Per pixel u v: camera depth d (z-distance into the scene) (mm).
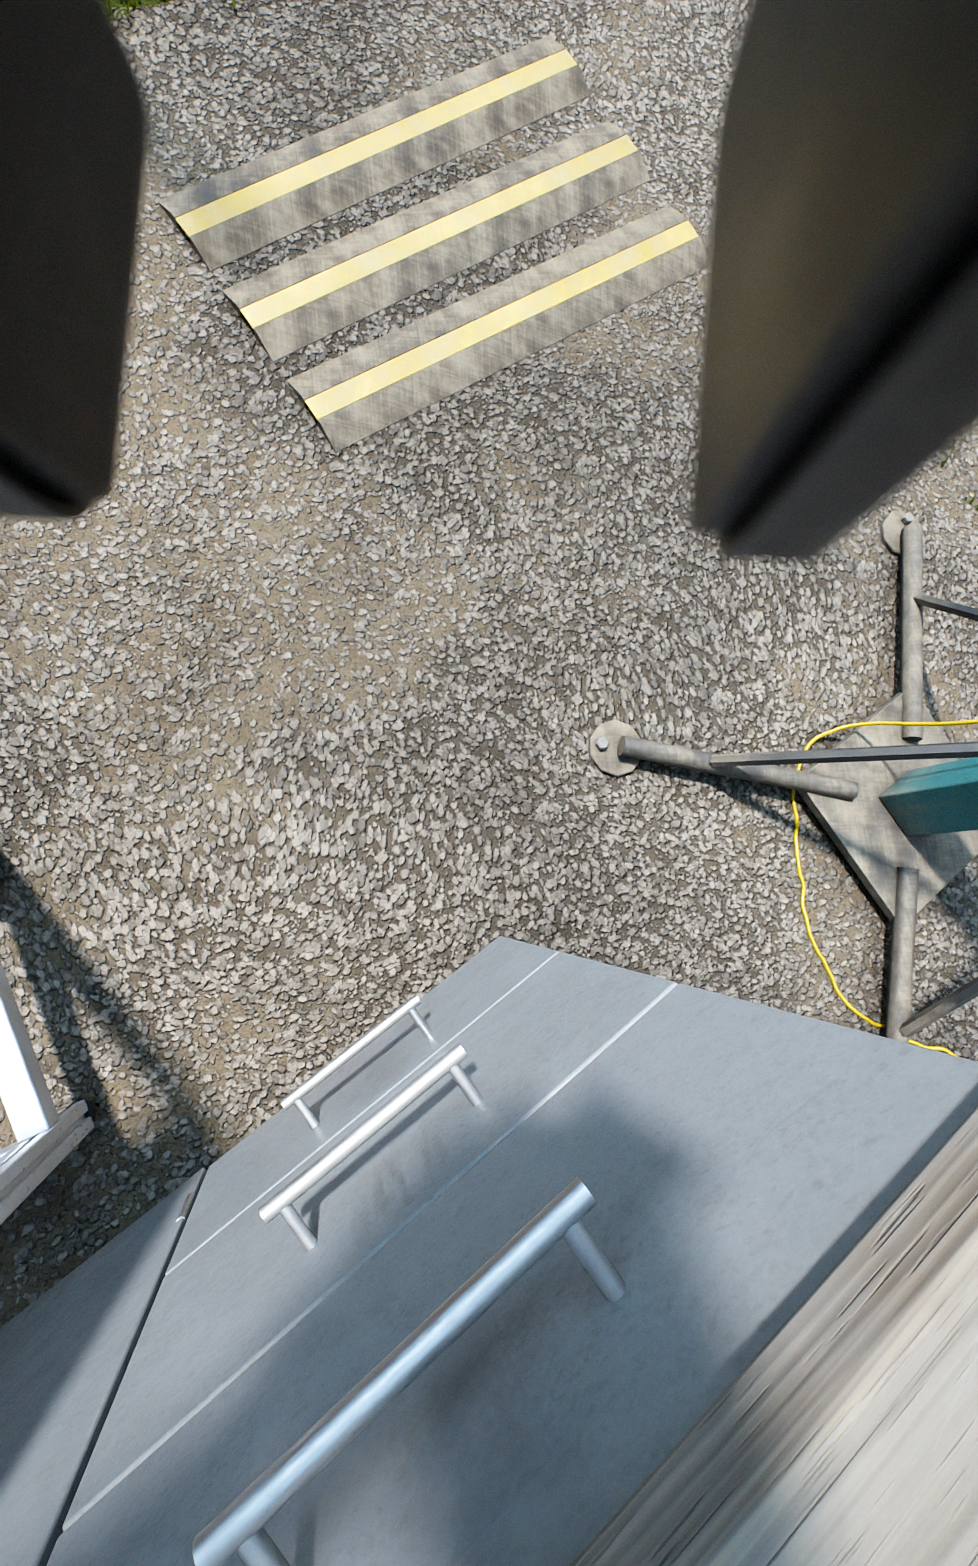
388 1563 231
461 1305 256
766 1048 351
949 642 1356
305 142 1219
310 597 1103
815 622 1297
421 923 1062
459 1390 278
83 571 1037
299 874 1036
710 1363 222
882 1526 175
